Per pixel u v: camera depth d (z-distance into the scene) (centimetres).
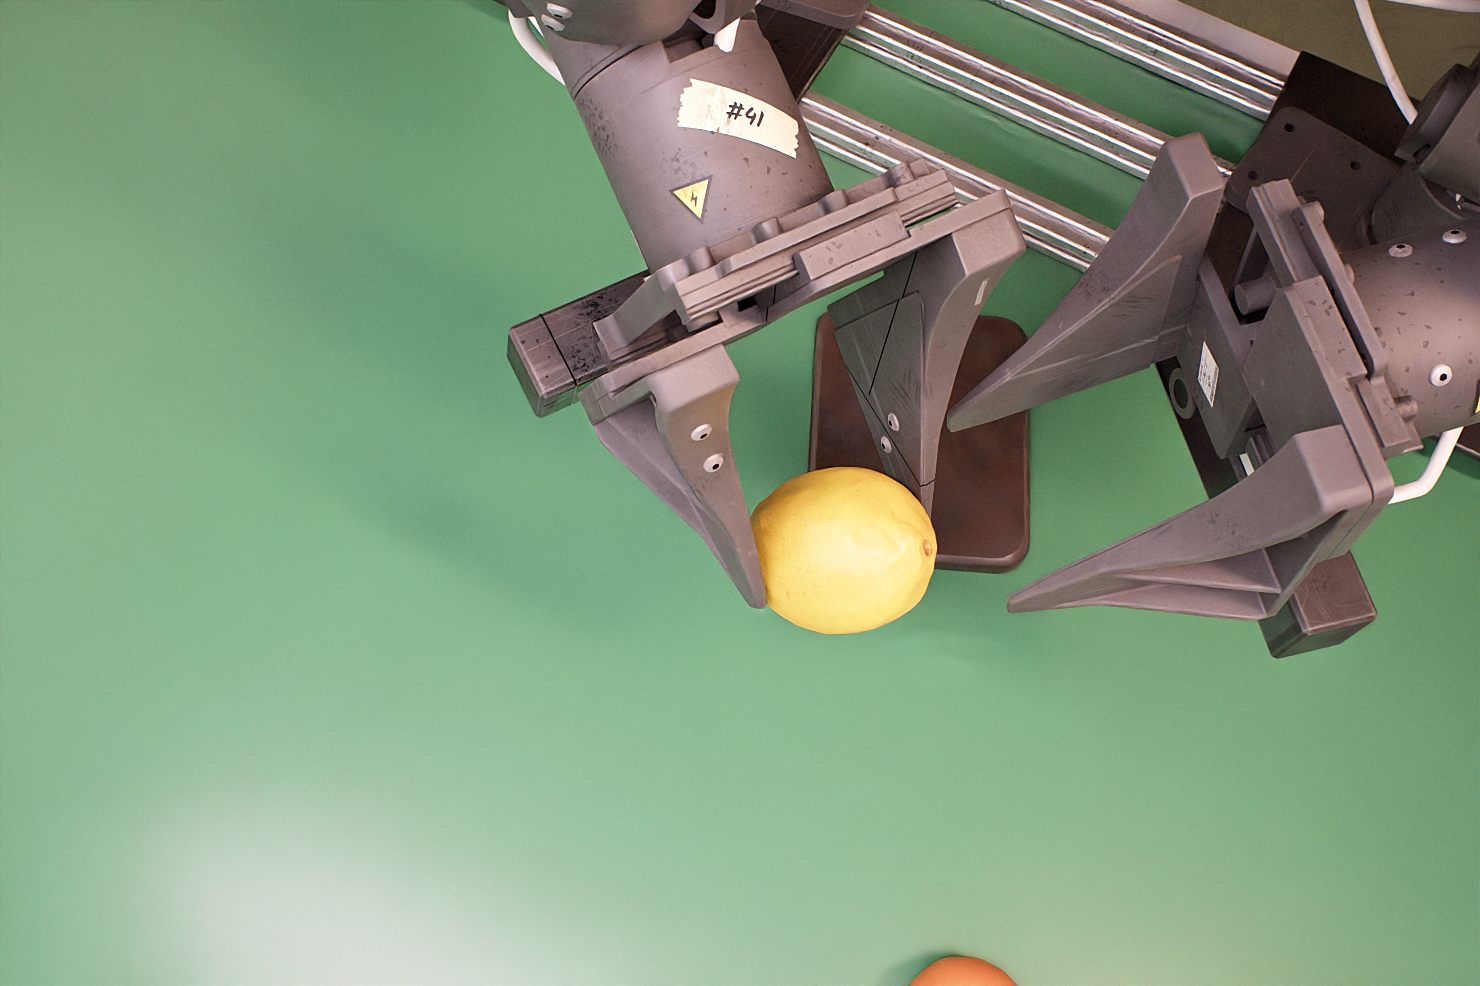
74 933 58.1
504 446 67.3
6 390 68.2
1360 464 31.8
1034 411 68.4
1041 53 77.3
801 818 60.4
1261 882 59.5
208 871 59.2
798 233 32.9
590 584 64.5
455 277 71.1
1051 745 61.8
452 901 58.8
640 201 36.0
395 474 66.6
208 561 64.8
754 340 69.8
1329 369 32.7
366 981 57.5
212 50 76.7
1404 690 63.0
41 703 62.0
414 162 73.9
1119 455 67.5
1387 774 61.4
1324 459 32.0
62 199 72.7
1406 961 58.3
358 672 62.7
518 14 39.0
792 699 62.5
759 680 62.8
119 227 72.0
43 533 65.2
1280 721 62.3
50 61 76.3
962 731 62.0
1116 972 58.0
